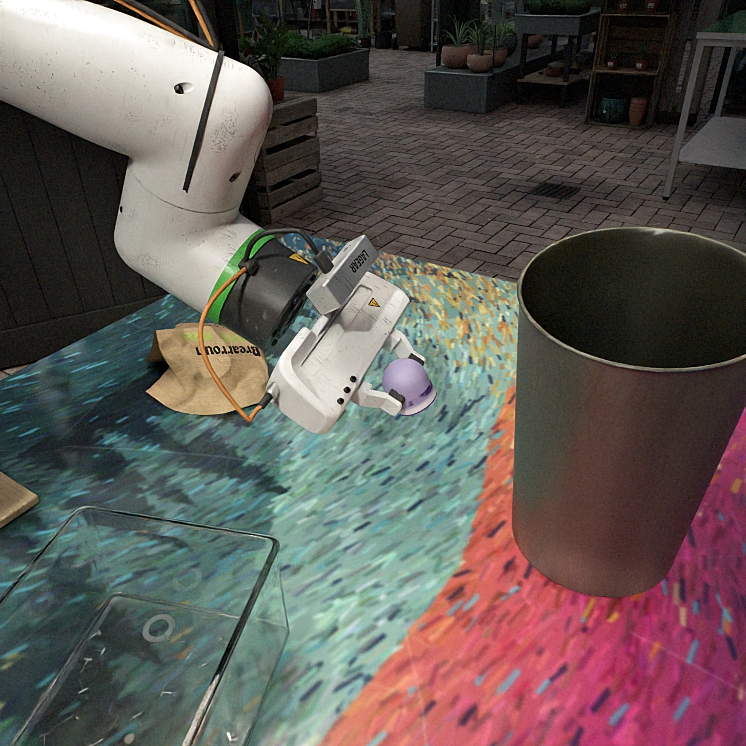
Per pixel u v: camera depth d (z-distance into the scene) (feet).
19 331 7.513
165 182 1.751
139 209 1.843
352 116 18.968
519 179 13.421
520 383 1.793
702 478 1.719
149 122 1.615
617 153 14.875
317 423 1.867
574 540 1.881
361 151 15.642
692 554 2.168
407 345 2.156
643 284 2.124
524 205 12.078
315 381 1.879
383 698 1.781
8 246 7.055
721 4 15.294
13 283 7.264
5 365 7.633
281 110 10.966
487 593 2.060
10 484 2.497
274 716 1.748
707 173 13.414
